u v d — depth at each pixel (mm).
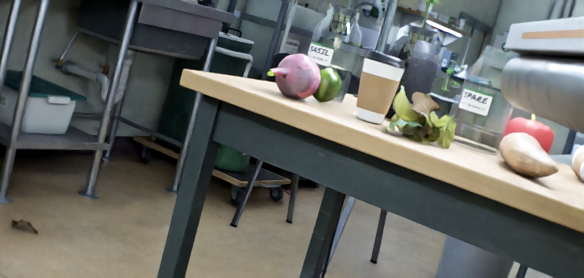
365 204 4539
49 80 3480
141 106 4068
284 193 4225
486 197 960
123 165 3814
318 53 1337
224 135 1189
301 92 1173
